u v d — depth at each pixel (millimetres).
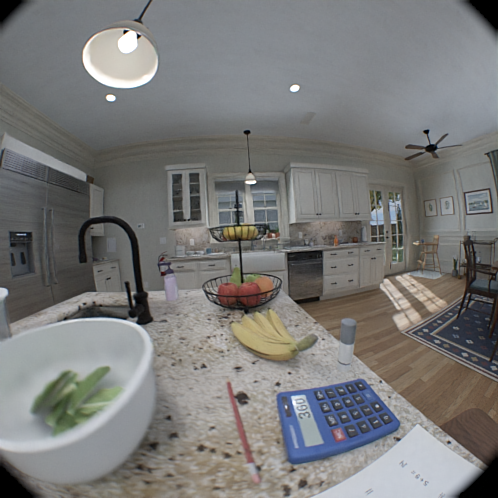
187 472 94
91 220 431
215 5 658
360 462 83
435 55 621
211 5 654
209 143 2836
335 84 1526
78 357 198
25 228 964
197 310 553
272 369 269
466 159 1981
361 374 217
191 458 112
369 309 2097
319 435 123
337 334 1666
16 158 760
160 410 178
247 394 216
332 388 192
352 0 477
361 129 2409
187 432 148
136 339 214
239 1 636
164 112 1931
